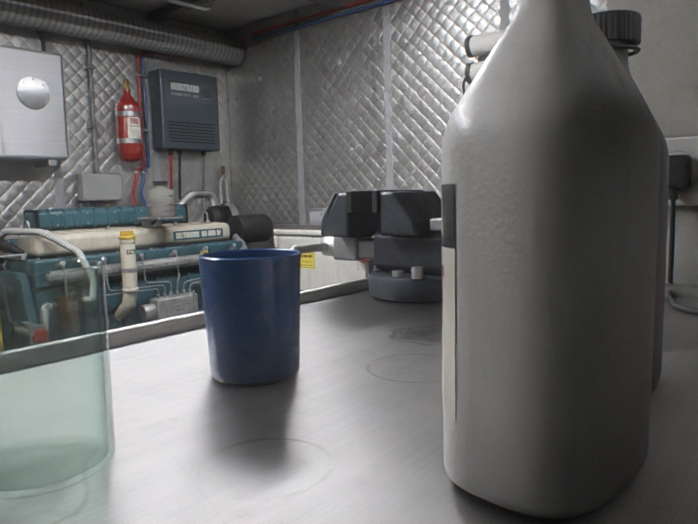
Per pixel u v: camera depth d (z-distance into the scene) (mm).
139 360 481
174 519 239
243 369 403
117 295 2545
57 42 2878
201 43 3313
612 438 233
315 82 3230
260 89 3515
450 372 250
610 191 217
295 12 3267
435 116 2774
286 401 377
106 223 2777
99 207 2822
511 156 217
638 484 257
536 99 214
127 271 2444
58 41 2882
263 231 3239
